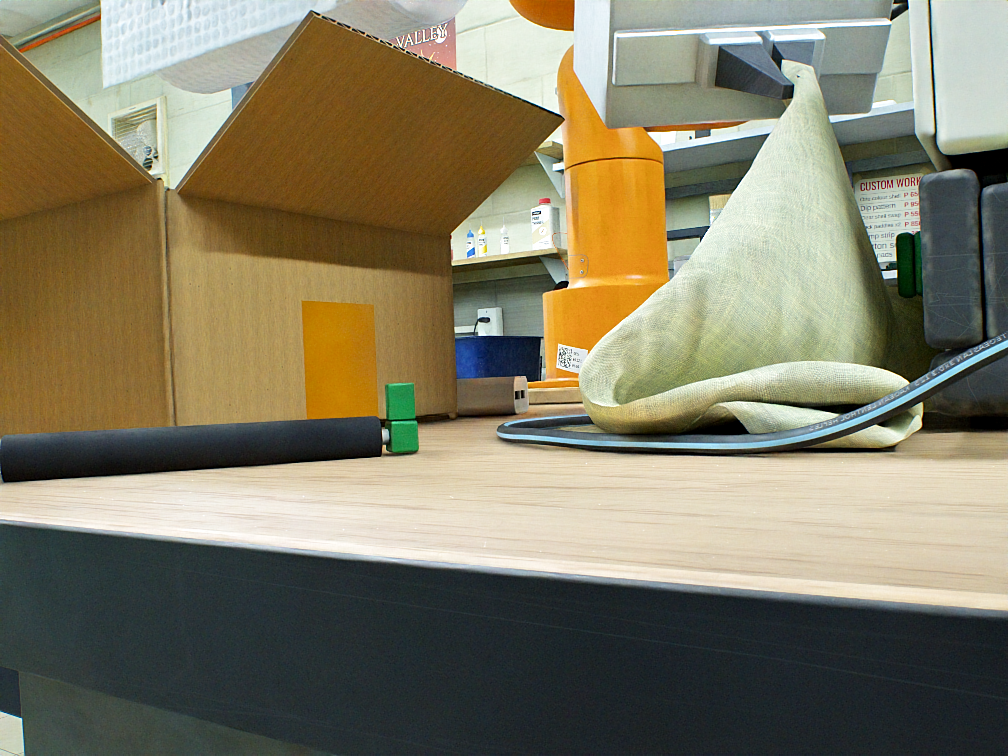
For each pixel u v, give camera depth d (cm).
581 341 70.2
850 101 39.8
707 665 10.4
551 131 46.1
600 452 27.4
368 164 40.3
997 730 8.8
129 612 16.1
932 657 9.1
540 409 60.6
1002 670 8.8
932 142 29.6
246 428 27.8
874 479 18.6
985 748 8.8
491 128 43.0
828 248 29.9
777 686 9.9
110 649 16.4
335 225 42.7
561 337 71.6
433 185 44.6
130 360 36.1
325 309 41.9
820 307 29.3
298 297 40.5
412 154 41.4
